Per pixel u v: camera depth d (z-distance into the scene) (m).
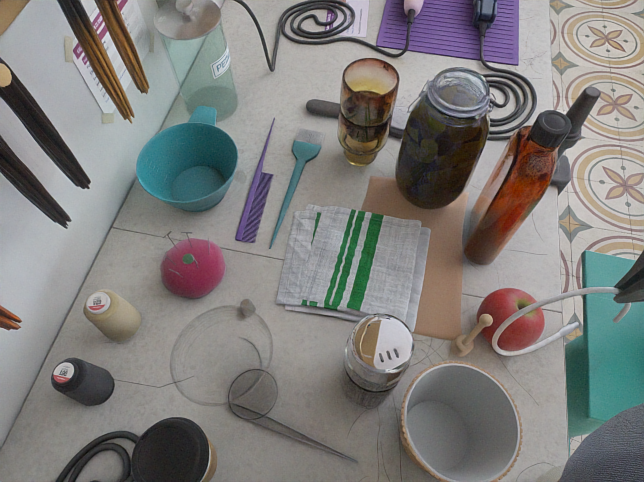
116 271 0.586
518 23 0.811
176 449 0.389
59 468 0.478
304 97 0.732
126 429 0.496
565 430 0.492
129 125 0.625
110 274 0.585
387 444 0.487
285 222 0.620
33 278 0.496
